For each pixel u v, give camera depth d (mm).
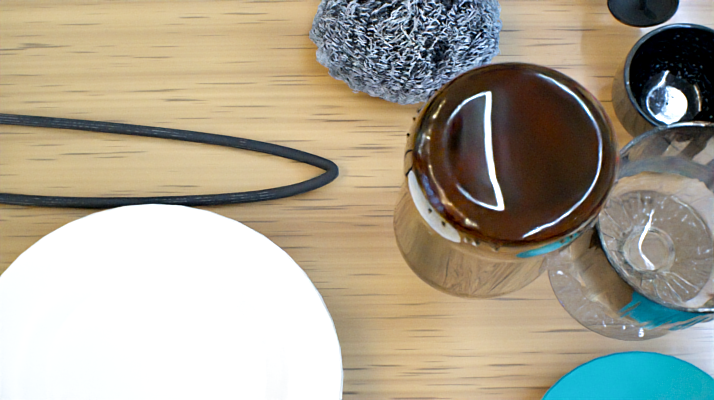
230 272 552
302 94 602
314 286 547
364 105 601
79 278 553
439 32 576
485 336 577
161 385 551
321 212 589
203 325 557
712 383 553
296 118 599
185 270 557
